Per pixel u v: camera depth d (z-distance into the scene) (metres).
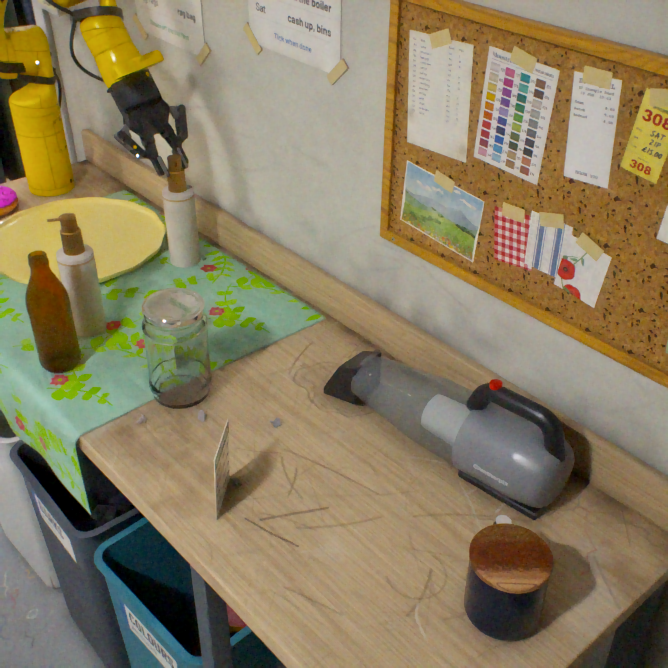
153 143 1.481
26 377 1.331
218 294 1.527
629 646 1.193
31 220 1.717
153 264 1.607
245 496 1.138
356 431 1.243
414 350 1.340
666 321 0.985
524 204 1.071
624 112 0.921
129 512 1.592
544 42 0.961
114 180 1.892
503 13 0.987
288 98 1.358
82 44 1.804
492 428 1.101
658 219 0.941
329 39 1.231
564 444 1.066
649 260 0.970
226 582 1.028
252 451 1.207
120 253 1.619
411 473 1.176
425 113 1.135
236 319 1.465
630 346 1.036
